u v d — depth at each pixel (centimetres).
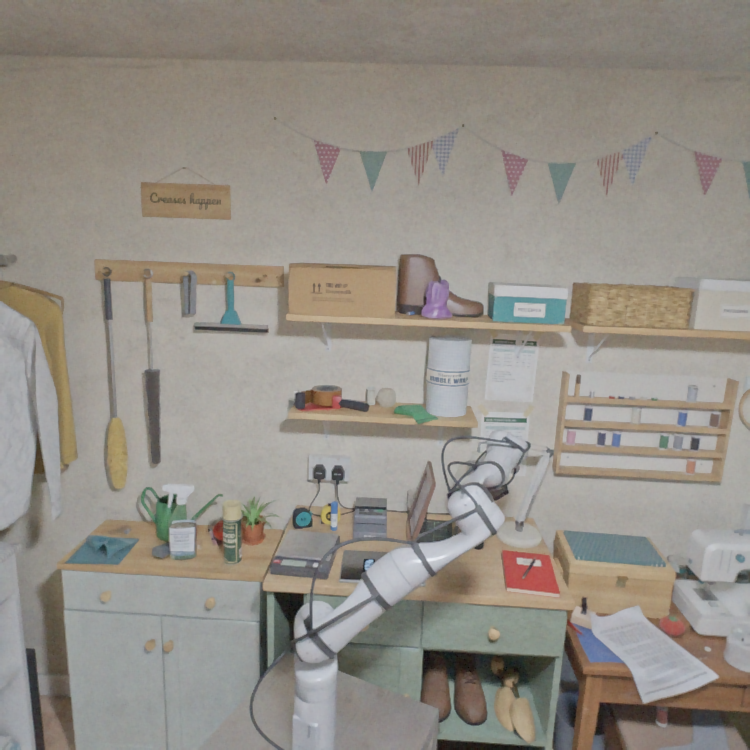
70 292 196.2
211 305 194.5
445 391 179.9
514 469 149.4
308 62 177.2
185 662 185.9
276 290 192.3
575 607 173.3
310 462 200.8
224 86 179.9
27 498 181.4
